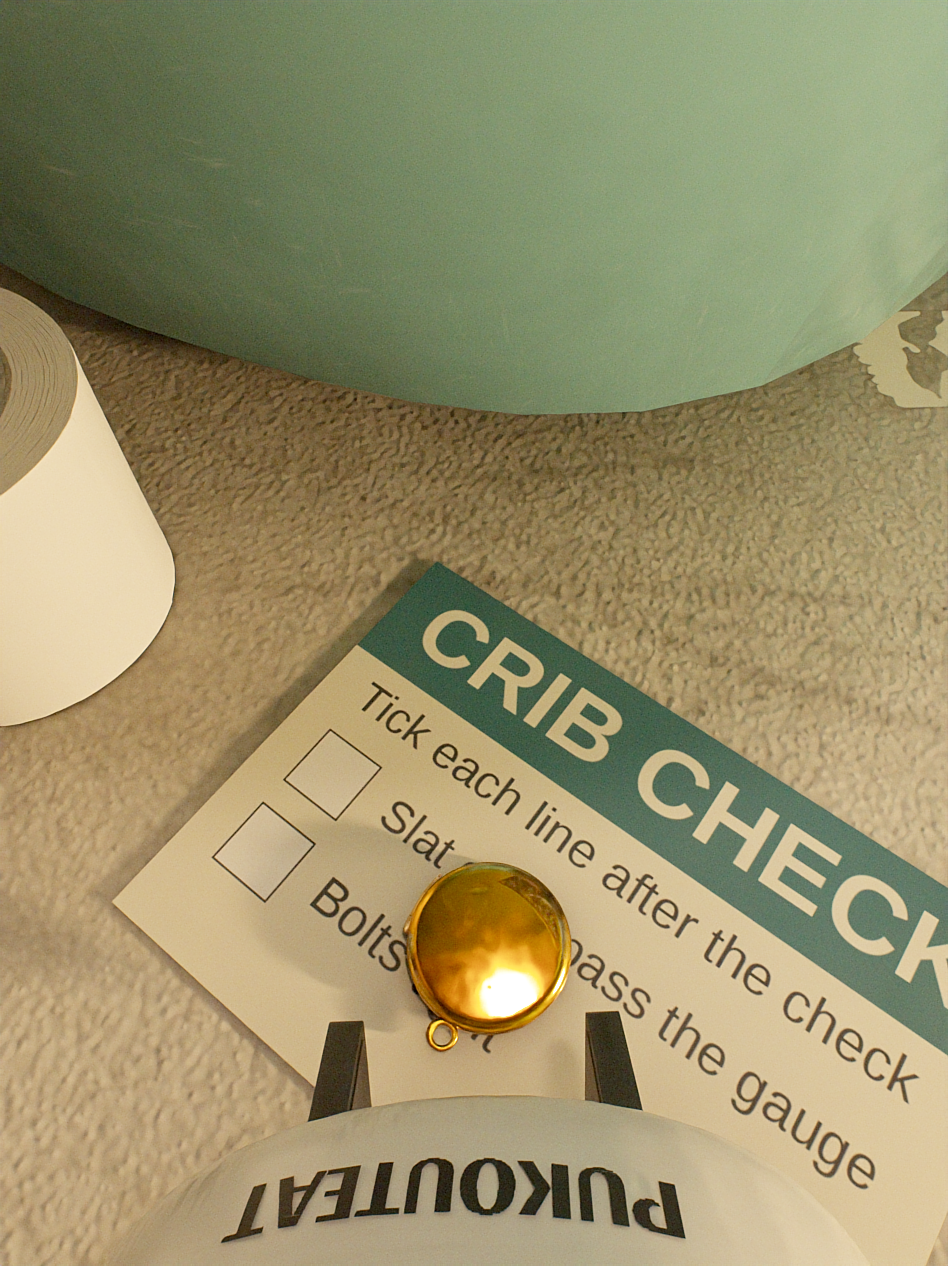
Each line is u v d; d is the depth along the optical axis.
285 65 0.101
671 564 0.174
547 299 0.139
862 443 0.191
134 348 0.202
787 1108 0.124
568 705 0.156
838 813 0.148
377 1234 0.061
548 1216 0.062
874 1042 0.129
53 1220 0.116
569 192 0.116
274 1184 0.068
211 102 0.111
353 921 0.136
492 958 0.128
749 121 0.105
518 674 0.159
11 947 0.134
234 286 0.155
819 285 0.149
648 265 0.132
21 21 0.107
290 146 0.115
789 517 0.180
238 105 0.110
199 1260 0.064
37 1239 0.115
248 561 0.172
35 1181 0.118
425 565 0.172
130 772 0.149
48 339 0.131
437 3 0.090
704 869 0.142
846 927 0.137
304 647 0.162
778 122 0.106
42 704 0.150
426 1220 0.062
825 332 0.173
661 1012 0.130
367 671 0.159
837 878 0.141
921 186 0.131
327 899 0.138
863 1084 0.126
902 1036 0.129
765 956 0.135
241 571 0.171
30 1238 0.115
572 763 0.151
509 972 0.127
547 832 0.144
